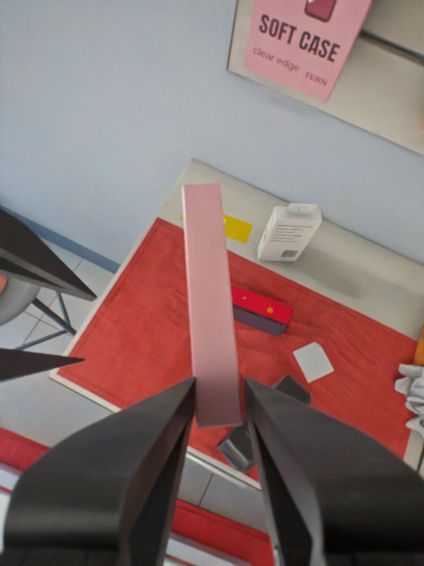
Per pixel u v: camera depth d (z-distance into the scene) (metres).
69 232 1.400
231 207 0.703
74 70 0.684
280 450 0.089
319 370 0.604
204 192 0.163
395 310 0.658
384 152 0.543
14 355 0.198
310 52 0.374
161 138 0.734
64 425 1.353
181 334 0.608
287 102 0.546
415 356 0.626
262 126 0.602
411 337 0.642
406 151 0.526
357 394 0.599
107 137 0.809
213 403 0.136
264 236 0.620
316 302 0.649
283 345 0.616
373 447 0.079
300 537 0.095
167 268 0.646
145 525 0.097
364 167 0.580
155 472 0.085
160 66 0.593
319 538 0.064
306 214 0.556
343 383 0.603
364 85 0.456
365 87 0.458
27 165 1.092
